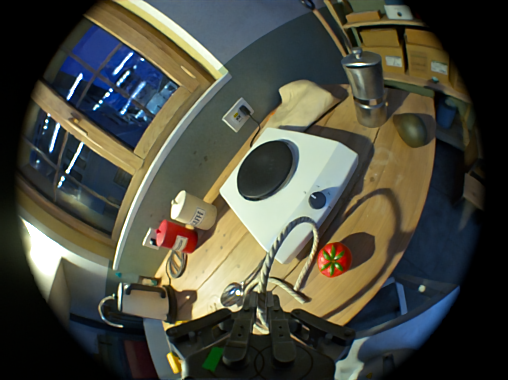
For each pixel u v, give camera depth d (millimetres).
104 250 459
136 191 525
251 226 272
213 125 478
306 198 228
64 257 221
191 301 337
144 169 516
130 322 592
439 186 415
